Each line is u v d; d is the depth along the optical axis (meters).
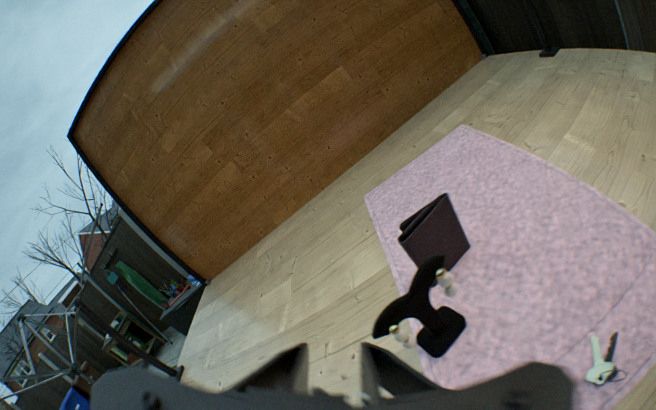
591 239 0.134
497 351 0.154
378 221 0.478
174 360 2.358
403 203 0.463
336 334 0.330
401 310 0.179
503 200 0.281
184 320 2.232
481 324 0.191
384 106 0.753
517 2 0.645
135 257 2.543
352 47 0.673
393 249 0.388
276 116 0.733
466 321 0.207
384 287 0.343
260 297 0.568
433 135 0.580
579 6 0.331
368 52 0.682
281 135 0.757
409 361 0.221
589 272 0.119
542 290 0.158
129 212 0.771
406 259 0.350
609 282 0.091
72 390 1.396
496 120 0.418
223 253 0.894
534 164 0.268
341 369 0.271
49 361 1.565
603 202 0.137
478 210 0.309
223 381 0.382
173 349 2.643
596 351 0.065
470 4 0.948
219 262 0.908
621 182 0.120
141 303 2.822
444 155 0.475
